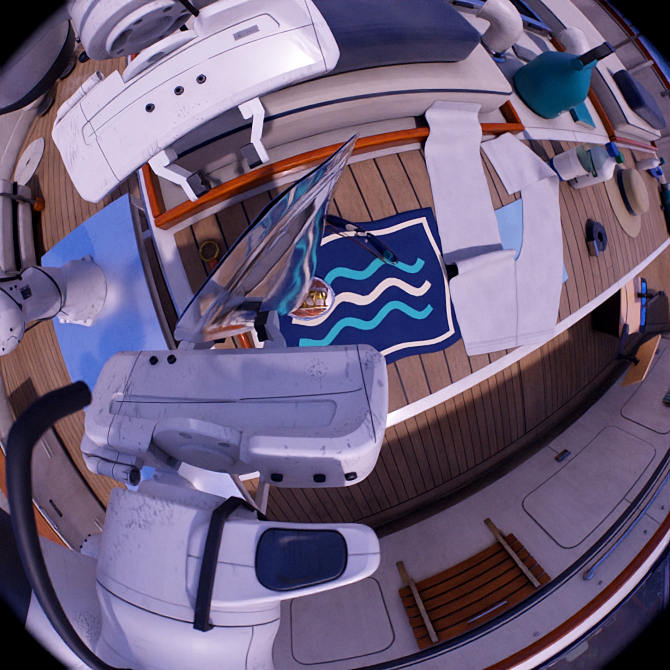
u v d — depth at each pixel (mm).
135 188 911
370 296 499
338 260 483
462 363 542
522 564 664
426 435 1235
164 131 119
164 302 1010
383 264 493
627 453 800
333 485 139
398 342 517
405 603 743
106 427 120
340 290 491
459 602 652
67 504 824
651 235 602
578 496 821
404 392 535
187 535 70
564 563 574
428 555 979
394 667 465
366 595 864
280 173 430
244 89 116
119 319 549
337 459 109
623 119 415
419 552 1017
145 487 90
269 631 63
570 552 602
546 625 369
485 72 337
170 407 136
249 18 81
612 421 1056
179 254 447
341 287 490
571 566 539
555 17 307
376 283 496
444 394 553
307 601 896
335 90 325
